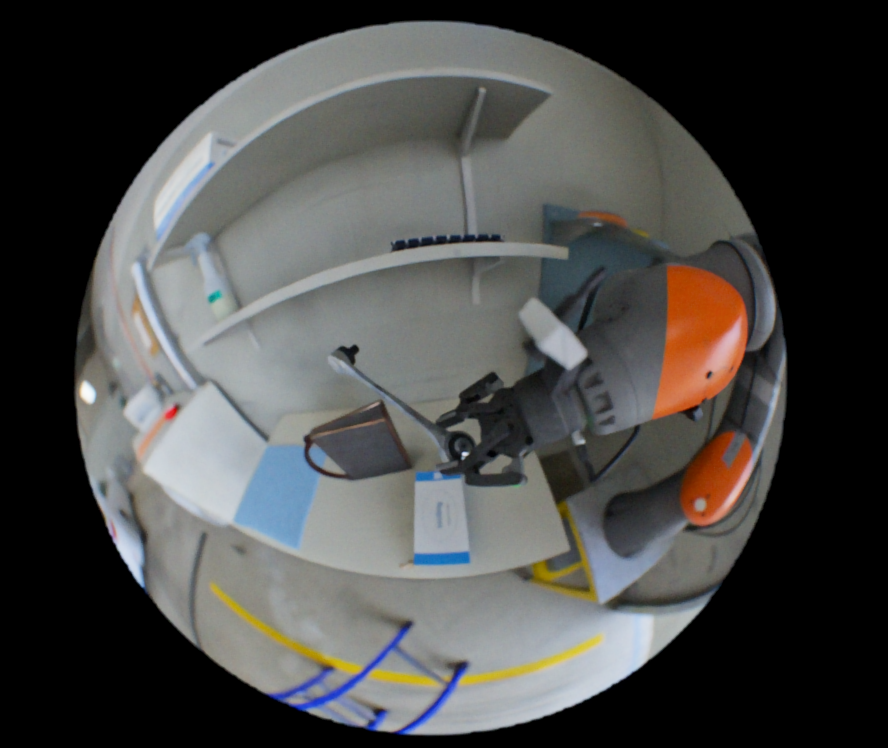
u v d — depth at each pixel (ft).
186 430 1.305
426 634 1.417
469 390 0.767
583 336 0.398
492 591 2.004
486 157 0.838
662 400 0.228
